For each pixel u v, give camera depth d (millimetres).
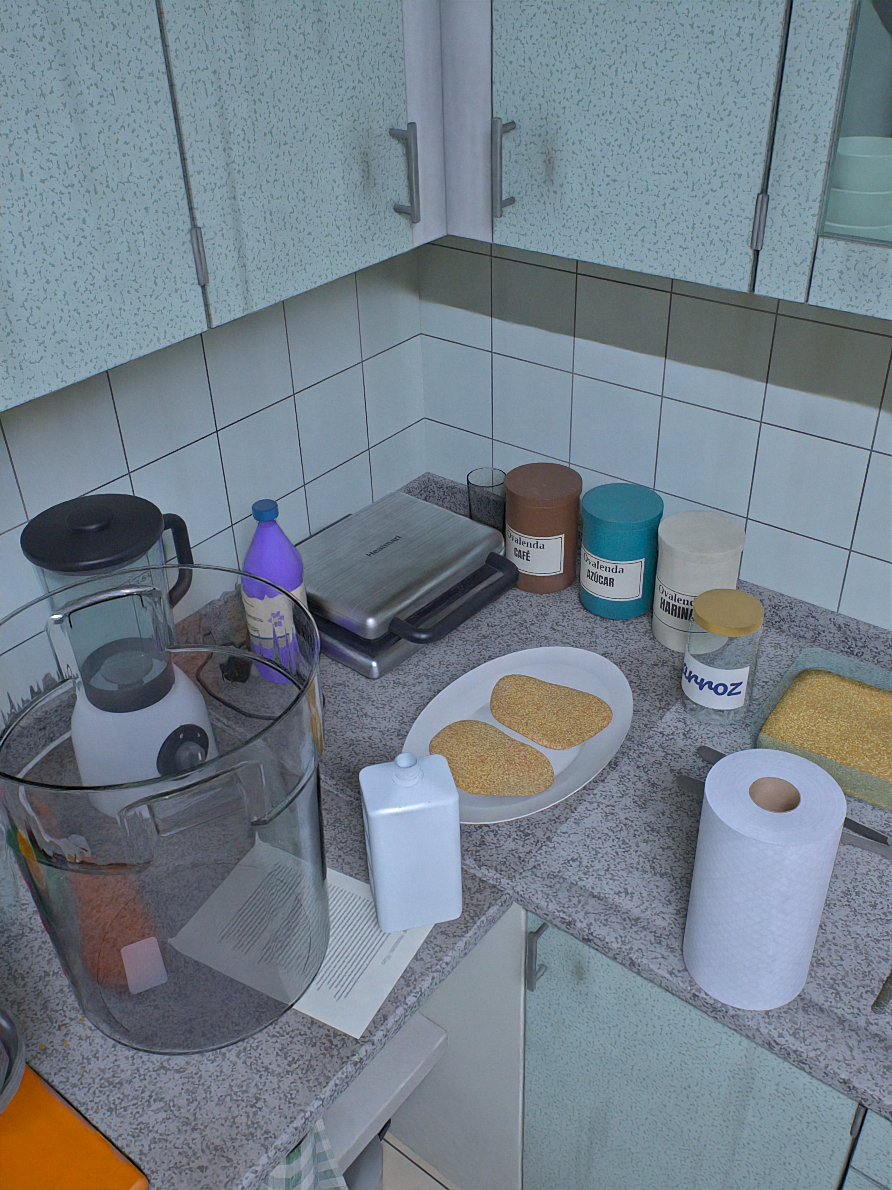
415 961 1135
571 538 1648
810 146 976
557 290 1588
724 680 1371
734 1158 1248
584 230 1157
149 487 1446
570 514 1622
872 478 1419
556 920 1189
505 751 1375
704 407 1525
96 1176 941
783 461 1488
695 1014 1170
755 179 1020
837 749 1348
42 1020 1092
